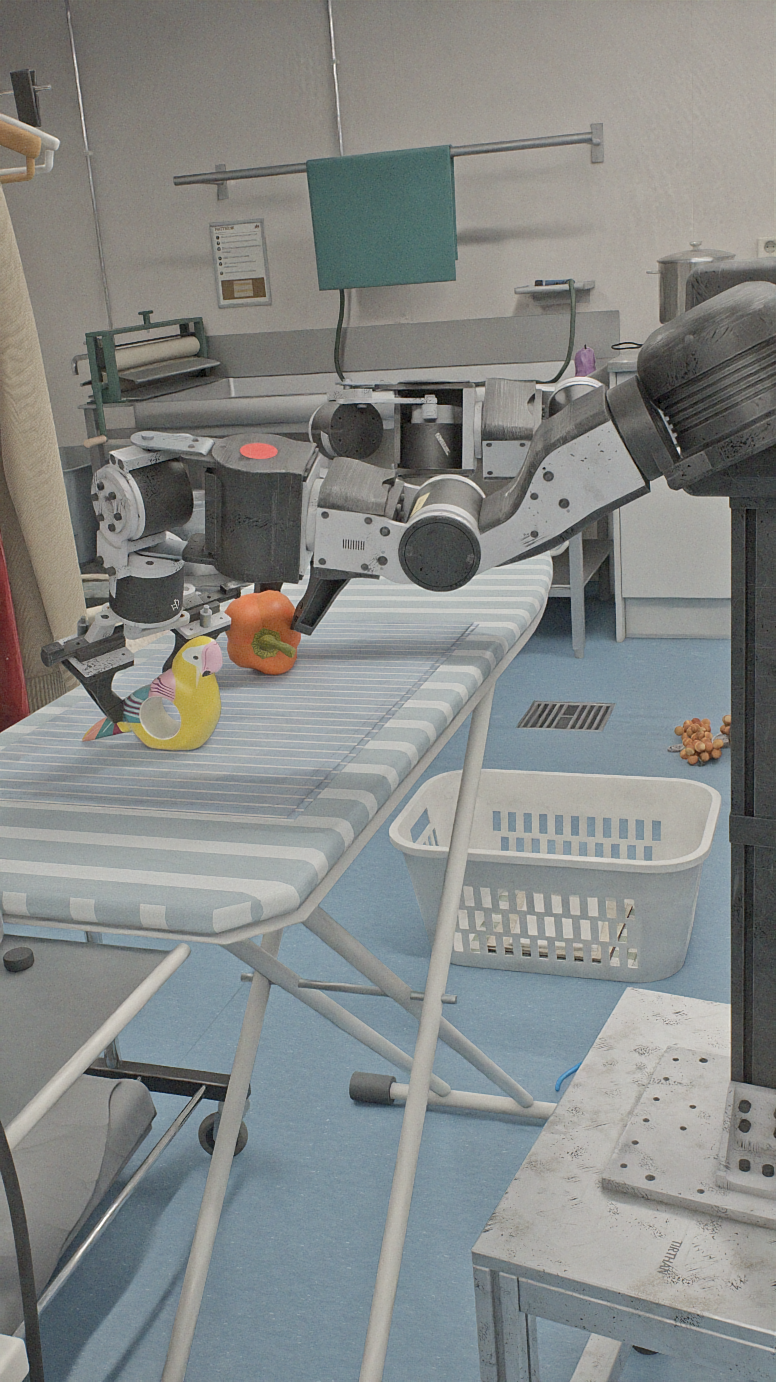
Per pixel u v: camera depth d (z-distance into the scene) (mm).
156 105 4932
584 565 4480
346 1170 1974
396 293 4870
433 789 2691
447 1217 1861
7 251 1364
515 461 1233
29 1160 1802
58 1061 723
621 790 2637
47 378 5430
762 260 959
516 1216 1162
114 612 1020
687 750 3333
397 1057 1830
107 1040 736
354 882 2877
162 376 4660
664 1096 1291
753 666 1074
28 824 966
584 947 2400
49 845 927
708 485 989
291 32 4697
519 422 1214
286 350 5056
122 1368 1650
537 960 2445
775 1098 1167
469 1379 1592
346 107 4719
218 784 1003
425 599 1497
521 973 2466
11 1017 770
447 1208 1879
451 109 4609
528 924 2565
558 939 2409
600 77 4429
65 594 1465
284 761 1039
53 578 1454
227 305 5080
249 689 1221
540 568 1596
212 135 4901
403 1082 2171
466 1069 2192
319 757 1041
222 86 4834
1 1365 617
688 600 4360
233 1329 1696
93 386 4466
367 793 976
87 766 1062
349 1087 2116
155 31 4848
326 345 5000
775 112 4298
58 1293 1780
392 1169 1968
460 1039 1639
